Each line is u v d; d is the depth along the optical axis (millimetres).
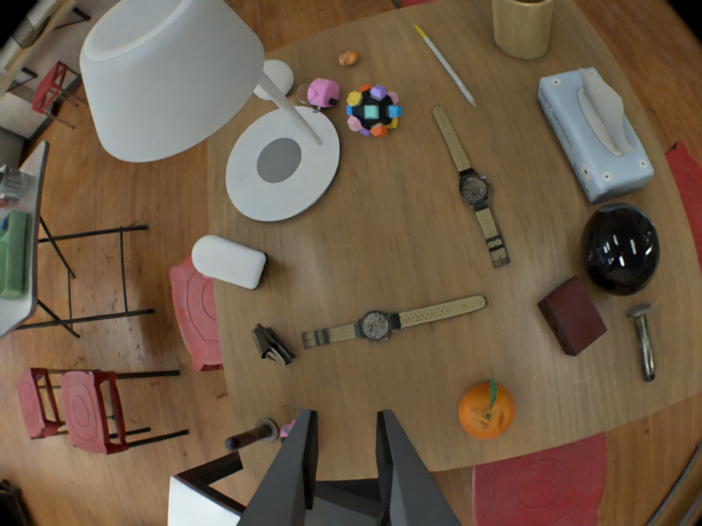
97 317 1398
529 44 438
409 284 491
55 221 1984
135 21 225
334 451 488
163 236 1593
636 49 1062
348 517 878
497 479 661
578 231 433
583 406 402
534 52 456
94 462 1611
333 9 1516
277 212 541
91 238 1790
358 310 506
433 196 497
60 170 2073
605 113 364
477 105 494
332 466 486
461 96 503
